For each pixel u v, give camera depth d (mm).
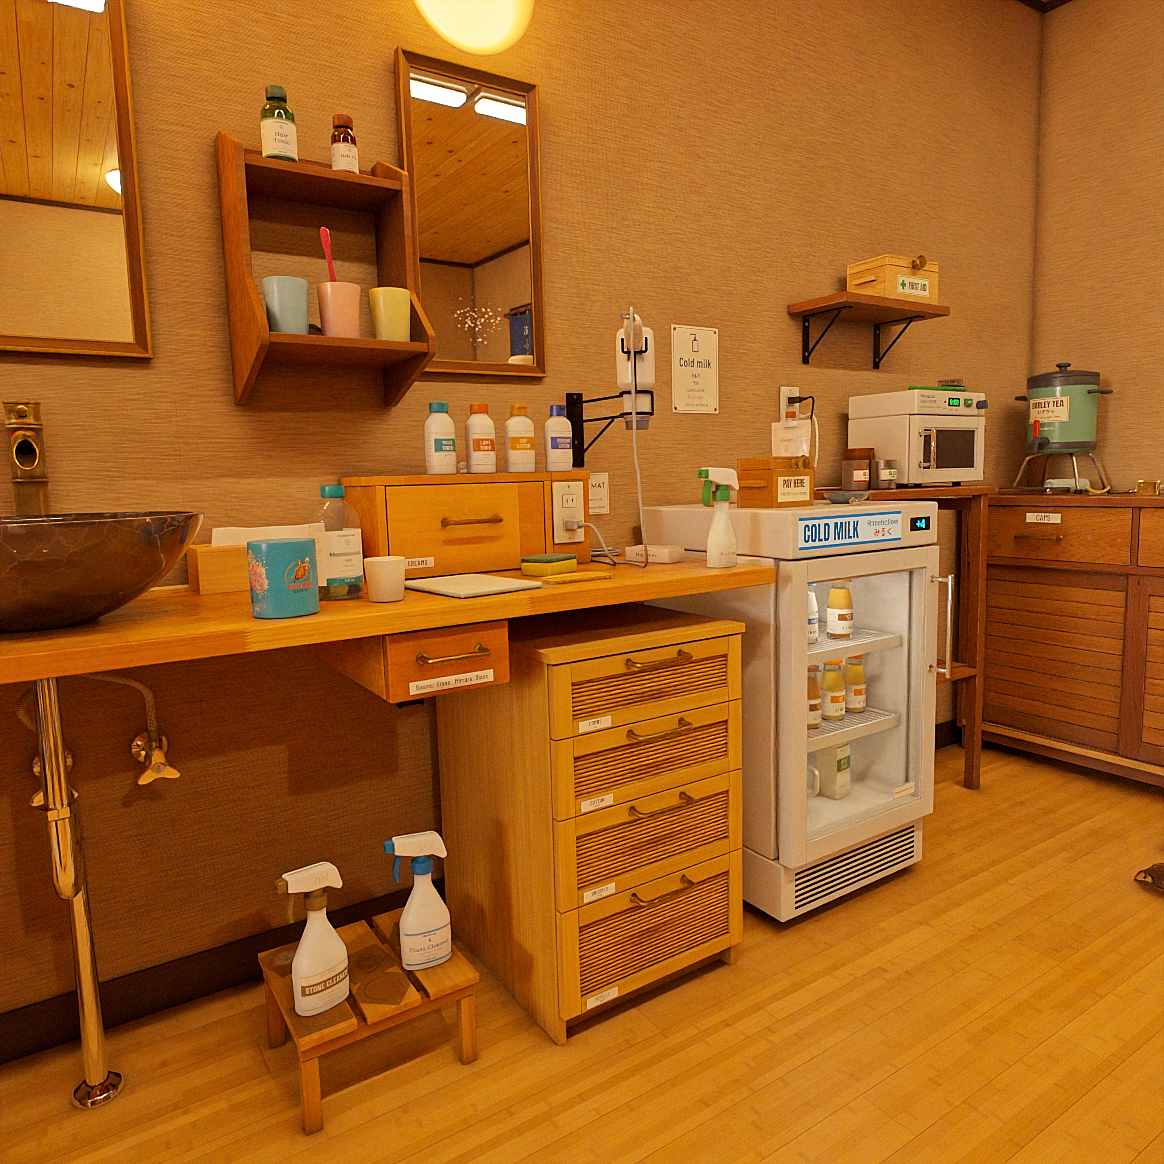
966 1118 1184
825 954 1594
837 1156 1125
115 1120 1223
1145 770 2266
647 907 1421
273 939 1575
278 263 1487
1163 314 2515
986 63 2582
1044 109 2752
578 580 1369
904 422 2146
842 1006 1438
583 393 1866
